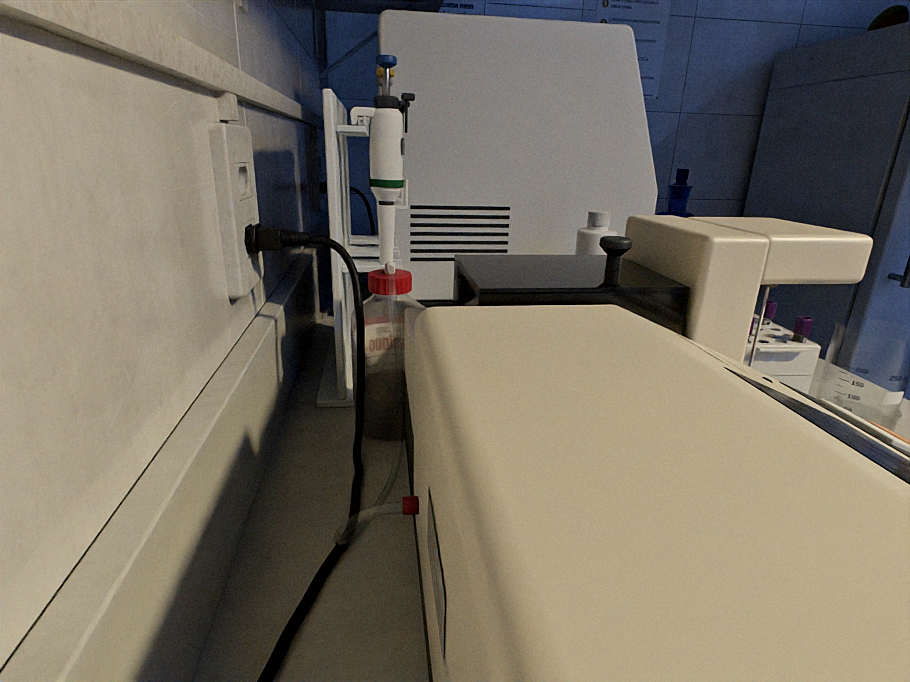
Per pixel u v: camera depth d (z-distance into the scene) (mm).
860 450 188
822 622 103
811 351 583
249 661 271
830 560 119
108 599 184
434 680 220
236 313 426
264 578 324
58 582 187
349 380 583
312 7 1000
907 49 1390
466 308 301
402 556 344
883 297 1512
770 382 304
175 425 295
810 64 1701
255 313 491
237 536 345
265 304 527
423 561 269
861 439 228
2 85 164
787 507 136
